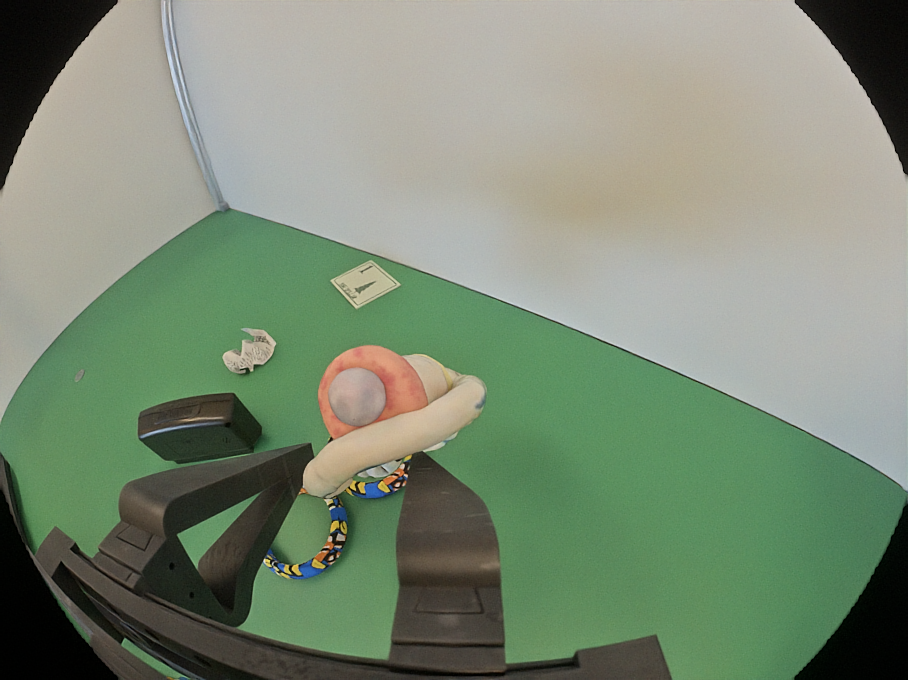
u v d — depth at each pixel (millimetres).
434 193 382
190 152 588
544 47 220
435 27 248
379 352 112
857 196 140
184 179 604
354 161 412
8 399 325
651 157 236
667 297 305
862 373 202
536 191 315
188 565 66
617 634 193
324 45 311
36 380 370
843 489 221
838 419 242
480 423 324
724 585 200
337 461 99
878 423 201
